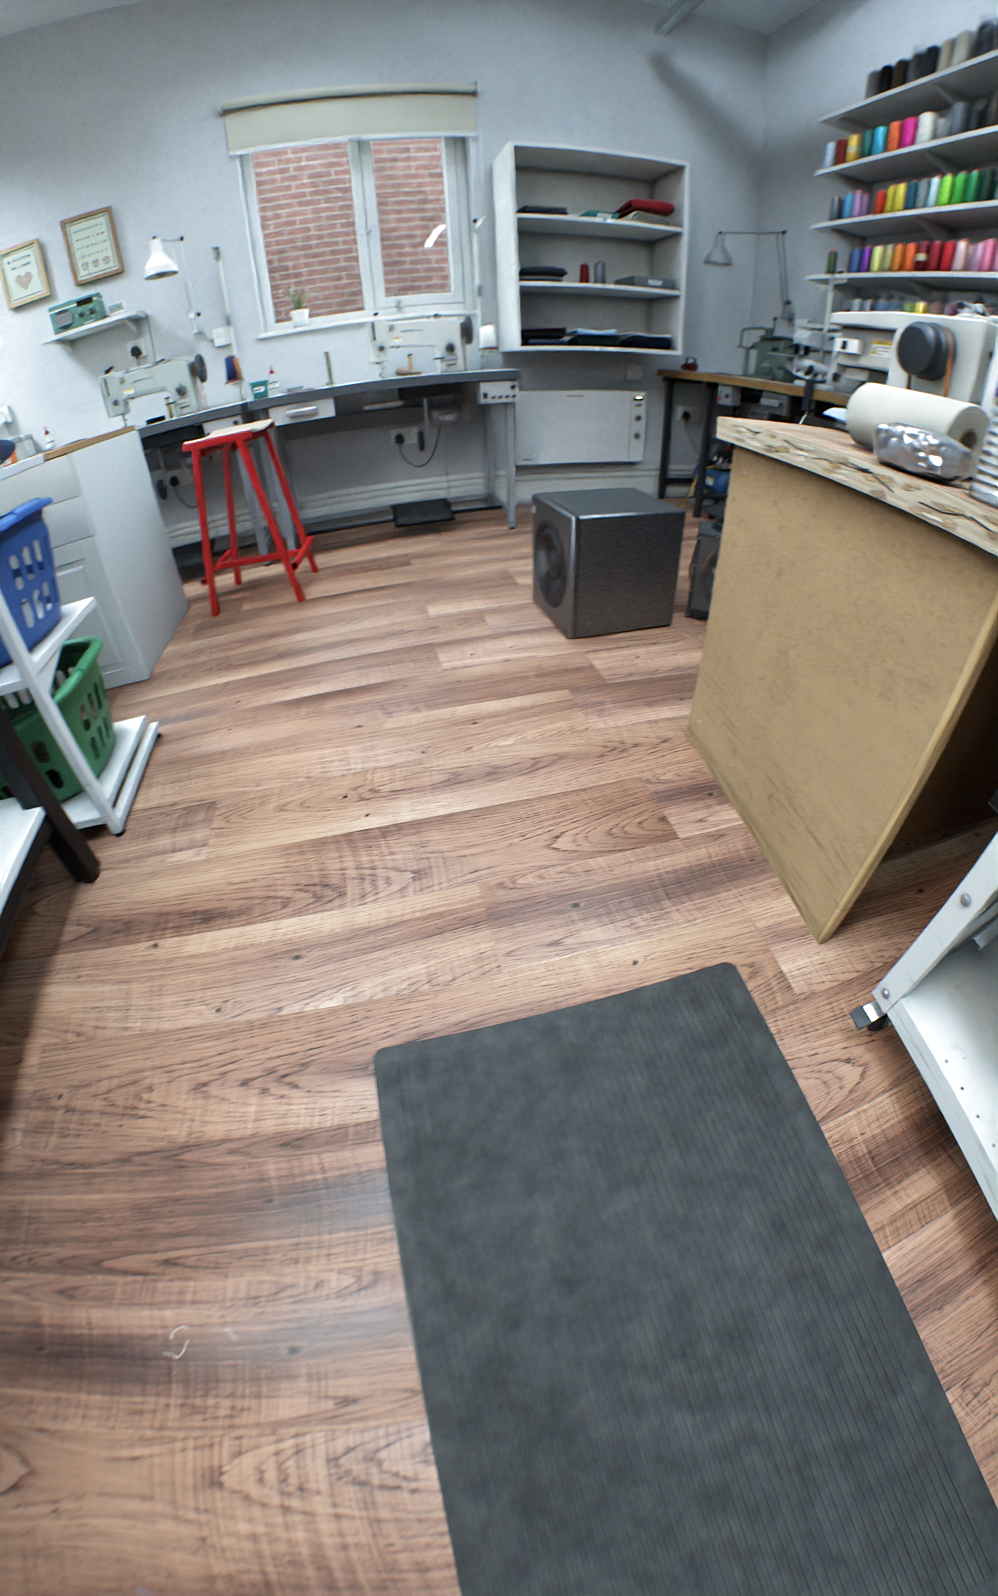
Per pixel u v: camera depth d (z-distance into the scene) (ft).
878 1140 1.998
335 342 7.412
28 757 2.838
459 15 4.265
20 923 3.177
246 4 3.694
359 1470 1.258
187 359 6.310
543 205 5.794
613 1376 1.479
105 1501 1.060
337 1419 1.394
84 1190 1.985
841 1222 1.765
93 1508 1.033
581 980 2.809
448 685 5.000
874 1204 1.797
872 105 3.562
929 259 3.981
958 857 3.156
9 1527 0.916
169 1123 2.272
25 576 2.891
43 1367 1.381
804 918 2.938
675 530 4.977
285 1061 2.535
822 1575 0.847
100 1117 2.263
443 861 3.470
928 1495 0.939
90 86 3.884
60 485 4.092
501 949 2.981
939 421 1.638
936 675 1.805
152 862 3.569
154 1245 1.843
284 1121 2.308
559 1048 2.526
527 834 3.601
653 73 5.031
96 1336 1.519
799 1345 1.447
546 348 7.170
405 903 3.244
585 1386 1.462
